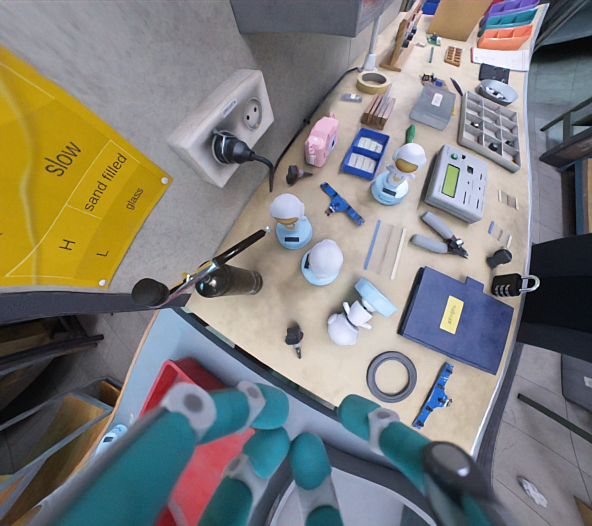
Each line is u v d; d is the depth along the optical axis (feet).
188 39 0.390
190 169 0.682
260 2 0.386
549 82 4.616
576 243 0.818
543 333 0.925
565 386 2.340
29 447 3.060
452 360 0.786
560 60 4.860
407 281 0.926
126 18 0.280
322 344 0.886
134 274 0.636
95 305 0.497
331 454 0.759
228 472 0.172
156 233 0.665
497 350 0.717
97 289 0.499
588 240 0.779
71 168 0.310
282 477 0.787
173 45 0.368
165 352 1.072
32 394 3.396
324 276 0.676
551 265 0.940
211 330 3.477
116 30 0.276
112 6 0.266
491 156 1.051
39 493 2.157
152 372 1.039
